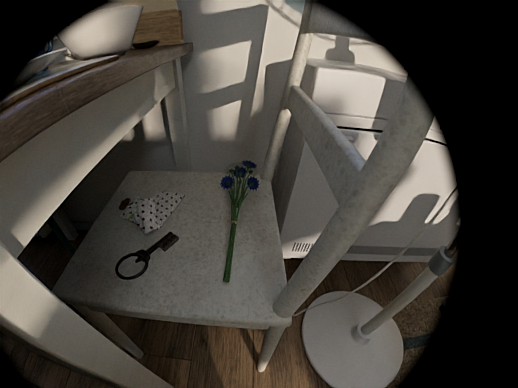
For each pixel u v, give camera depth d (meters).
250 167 0.484
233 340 0.698
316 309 0.734
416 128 0.111
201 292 0.342
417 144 0.118
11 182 0.137
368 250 0.694
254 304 0.324
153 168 0.801
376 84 0.369
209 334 0.715
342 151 0.200
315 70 0.381
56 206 0.184
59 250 1.000
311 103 0.303
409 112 0.110
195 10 0.456
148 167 0.800
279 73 0.544
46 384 0.585
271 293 0.336
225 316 0.314
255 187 0.522
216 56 0.530
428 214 0.558
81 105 0.154
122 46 0.275
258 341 0.692
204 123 0.665
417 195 0.520
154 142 0.726
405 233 0.622
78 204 0.976
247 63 0.535
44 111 0.120
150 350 0.681
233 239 0.392
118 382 0.280
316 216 0.614
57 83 0.136
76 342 0.198
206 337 0.708
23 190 0.148
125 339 0.547
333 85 0.387
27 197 0.153
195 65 0.551
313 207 0.592
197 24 0.479
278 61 0.523
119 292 0.345
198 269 0.373
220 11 0.454
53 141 0.174
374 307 0.717
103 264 0.386
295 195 0.570
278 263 0.376
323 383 0.587
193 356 0.666
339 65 0.421
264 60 0.525
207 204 0.499
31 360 0.636
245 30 0.480
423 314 0.694
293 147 0.551
